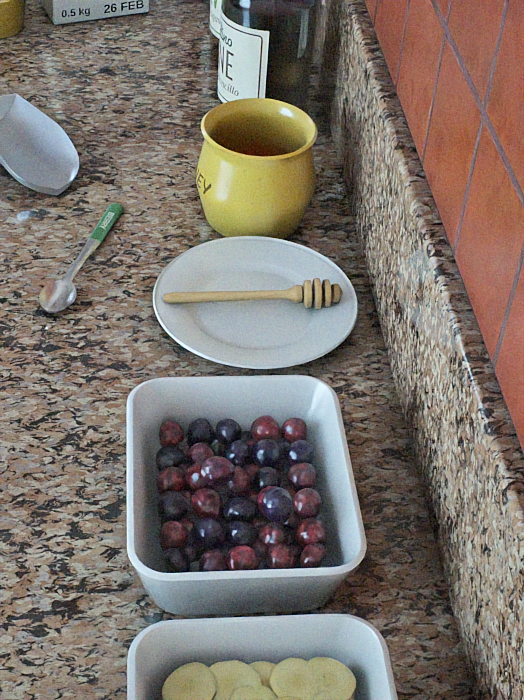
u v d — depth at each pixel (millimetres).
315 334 872
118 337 873
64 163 1035
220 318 886
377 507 761
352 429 814
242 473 723
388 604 703
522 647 570
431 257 740
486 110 662
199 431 752
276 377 769
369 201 928
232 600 670
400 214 820
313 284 891
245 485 722
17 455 778
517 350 613
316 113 1140
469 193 698
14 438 789
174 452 736
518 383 613
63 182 1020
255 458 744
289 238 980
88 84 1157
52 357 852
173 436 752
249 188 926
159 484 722
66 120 1104
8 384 829
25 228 970
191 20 1276
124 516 743
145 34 1245
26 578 703
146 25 1261
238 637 627
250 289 915
